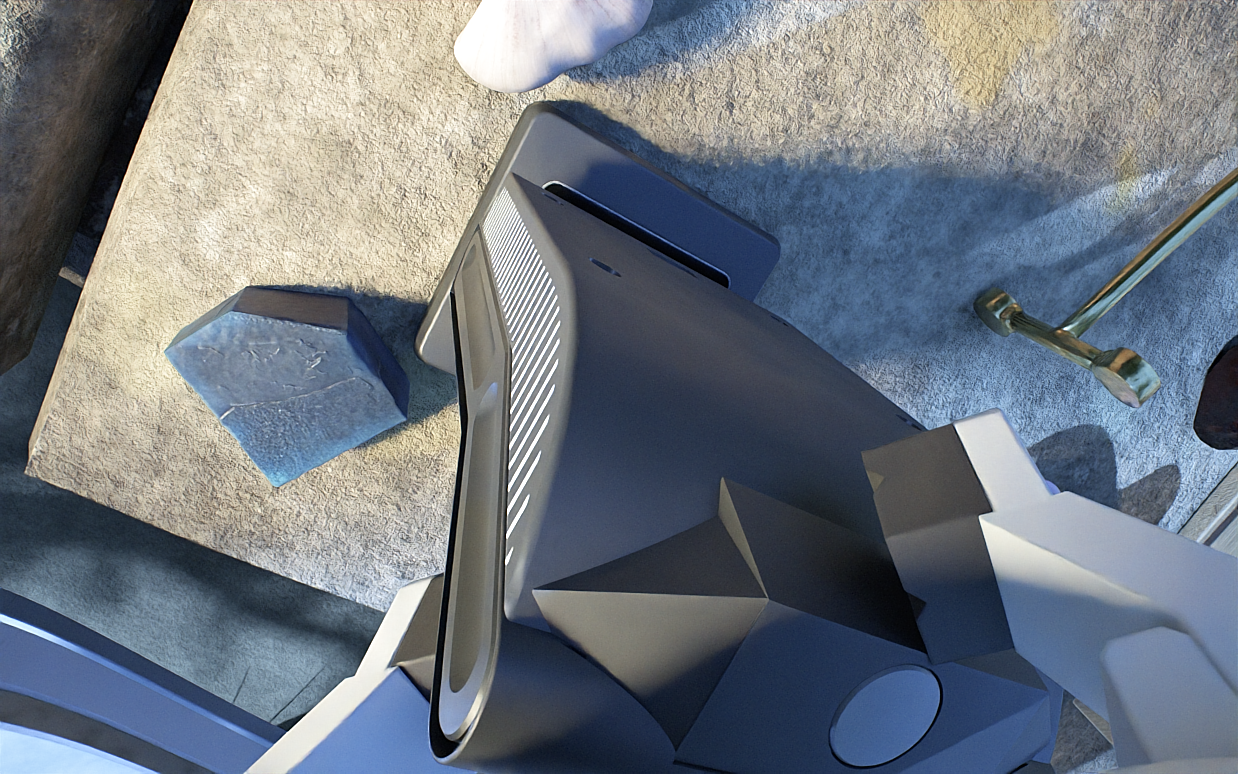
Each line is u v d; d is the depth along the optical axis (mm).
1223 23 224
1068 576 57
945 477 71
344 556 231
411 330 207
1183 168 242
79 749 323
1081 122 227
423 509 231
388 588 240
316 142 183
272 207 186
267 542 224
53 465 199
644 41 190
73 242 265
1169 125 234
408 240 197
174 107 173
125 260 183
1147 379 184
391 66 179
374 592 239
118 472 205
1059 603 60
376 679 82
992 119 219
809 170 213
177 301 190
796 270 225
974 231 234
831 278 229
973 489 68
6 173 175
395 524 231
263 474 215
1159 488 304
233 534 220
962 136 220
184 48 175
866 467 77
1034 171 230
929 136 217
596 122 196
